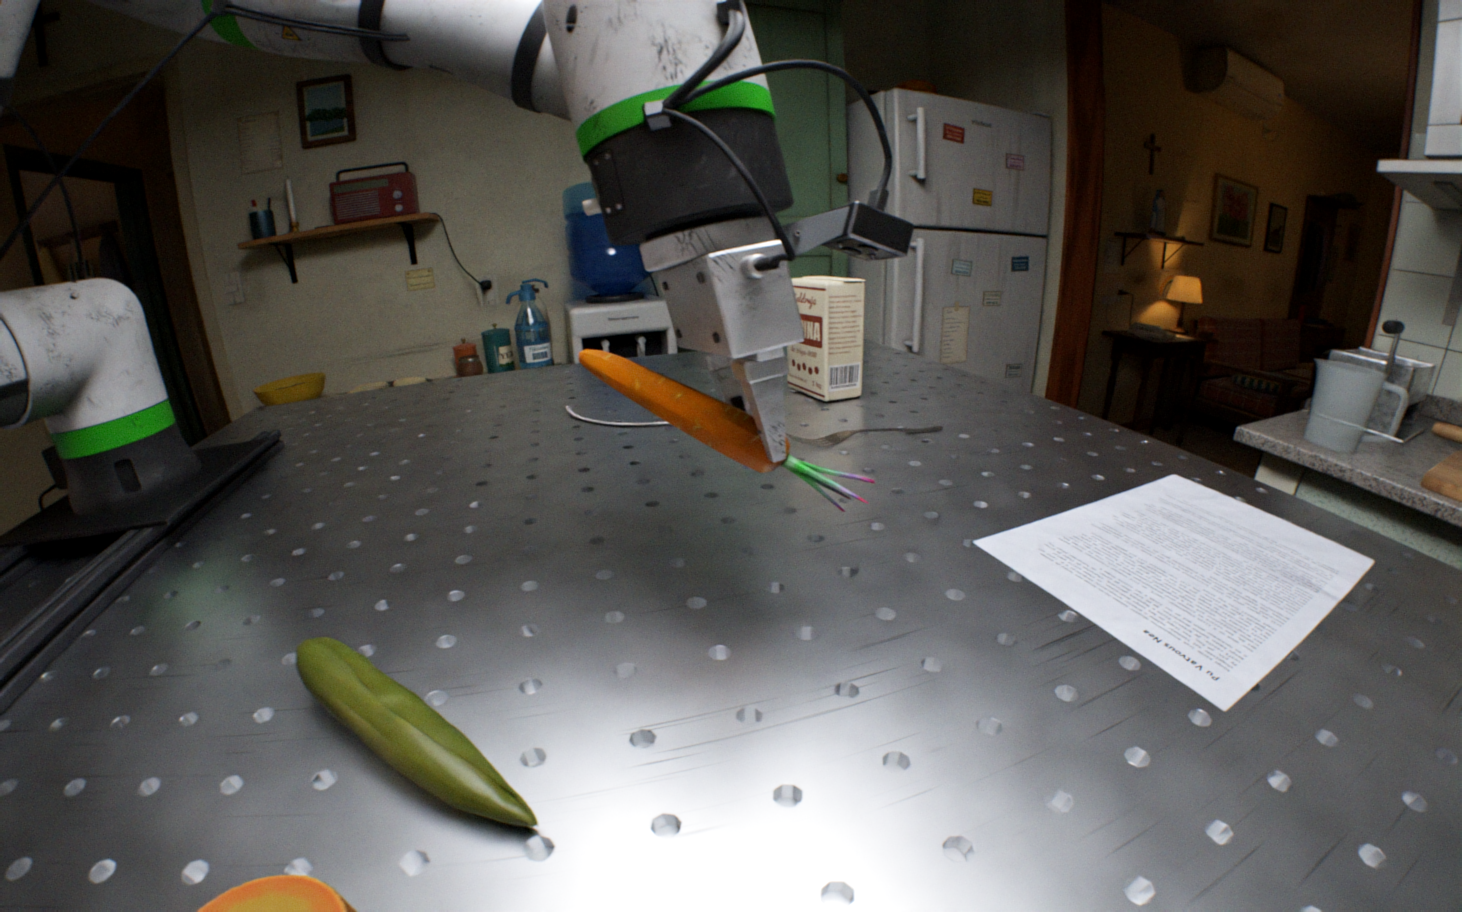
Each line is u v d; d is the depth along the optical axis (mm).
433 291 1719
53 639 254
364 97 1394
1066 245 1537
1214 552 348
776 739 239
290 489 535
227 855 159
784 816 199
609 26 206
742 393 344
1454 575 264
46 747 185
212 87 1207
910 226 301
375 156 1484
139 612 312
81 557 382
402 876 166
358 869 166
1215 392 2764
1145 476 485
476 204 1651
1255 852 142
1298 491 598
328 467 595
